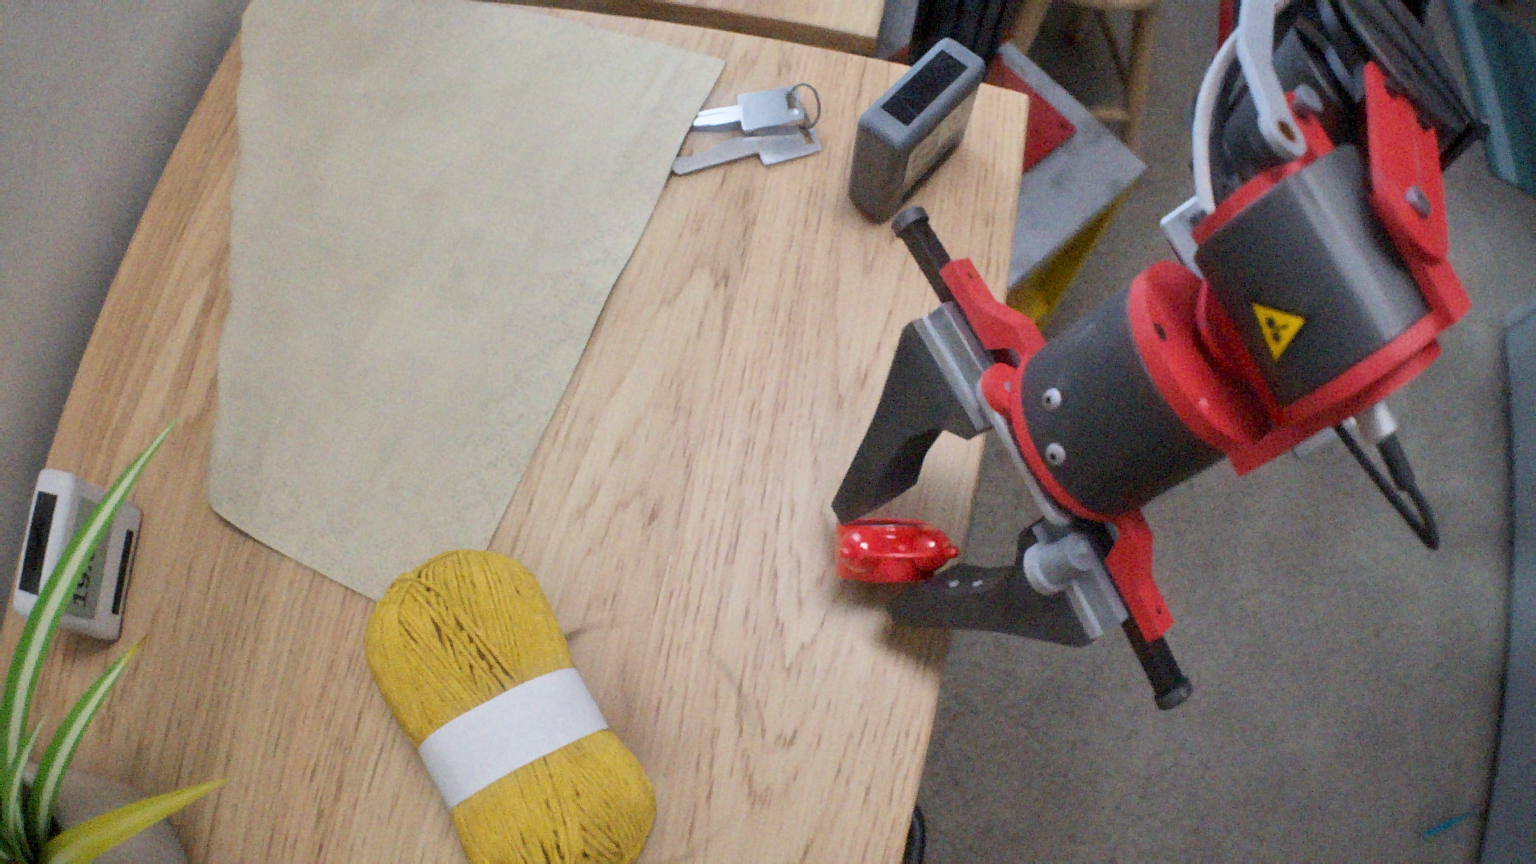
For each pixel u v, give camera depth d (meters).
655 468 0.401
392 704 0.319
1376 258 0.187
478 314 0.421
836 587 0.387
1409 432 1.402
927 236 0.313
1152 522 1.361
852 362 0.415
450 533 0.391
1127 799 1.242
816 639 0.381
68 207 0.401
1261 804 1.231
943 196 0.439
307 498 0.394
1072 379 0.256
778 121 0.438
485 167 0.444
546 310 0.420
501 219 0.435
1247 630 1.310
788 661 0.378
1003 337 0.293
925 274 0.310
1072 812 1.239
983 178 0.443
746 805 0.361
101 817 0.240
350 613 0.382
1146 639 0.280
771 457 0.403
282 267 0.413
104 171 0.423
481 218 0.435
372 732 0.368
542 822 0.293
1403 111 0.203
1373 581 1.327
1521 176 1.572
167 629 0.378
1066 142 1.005
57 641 0.375
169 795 0.243
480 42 0.468
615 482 0.399
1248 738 1.262
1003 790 1.251
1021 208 0.979
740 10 0.706
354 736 0.367
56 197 0.389
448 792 0.308
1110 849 1.221
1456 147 0.219
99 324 0.424
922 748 0.368
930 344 0.307
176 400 0.411
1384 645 1.296
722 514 0.396
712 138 0.448
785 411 0.408
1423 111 0.203
